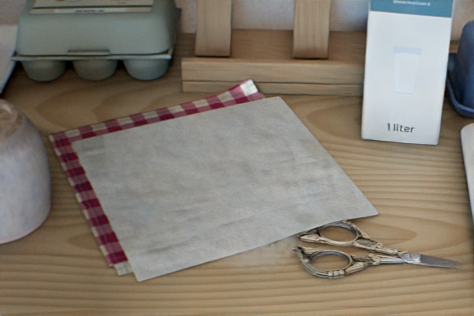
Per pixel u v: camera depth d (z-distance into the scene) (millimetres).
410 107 845
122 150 814
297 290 700
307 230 748
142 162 803
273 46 967
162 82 917
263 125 864
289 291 698
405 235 762
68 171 785
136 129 842
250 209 764
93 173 784
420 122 854
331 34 999
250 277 706
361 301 697
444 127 895
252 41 972
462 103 919
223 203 767
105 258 706
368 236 748
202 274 703
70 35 868
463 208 798
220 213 756
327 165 824
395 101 841
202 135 843
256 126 862
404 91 835
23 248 705
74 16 865
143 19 874
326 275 711
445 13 792
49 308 658
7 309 652
